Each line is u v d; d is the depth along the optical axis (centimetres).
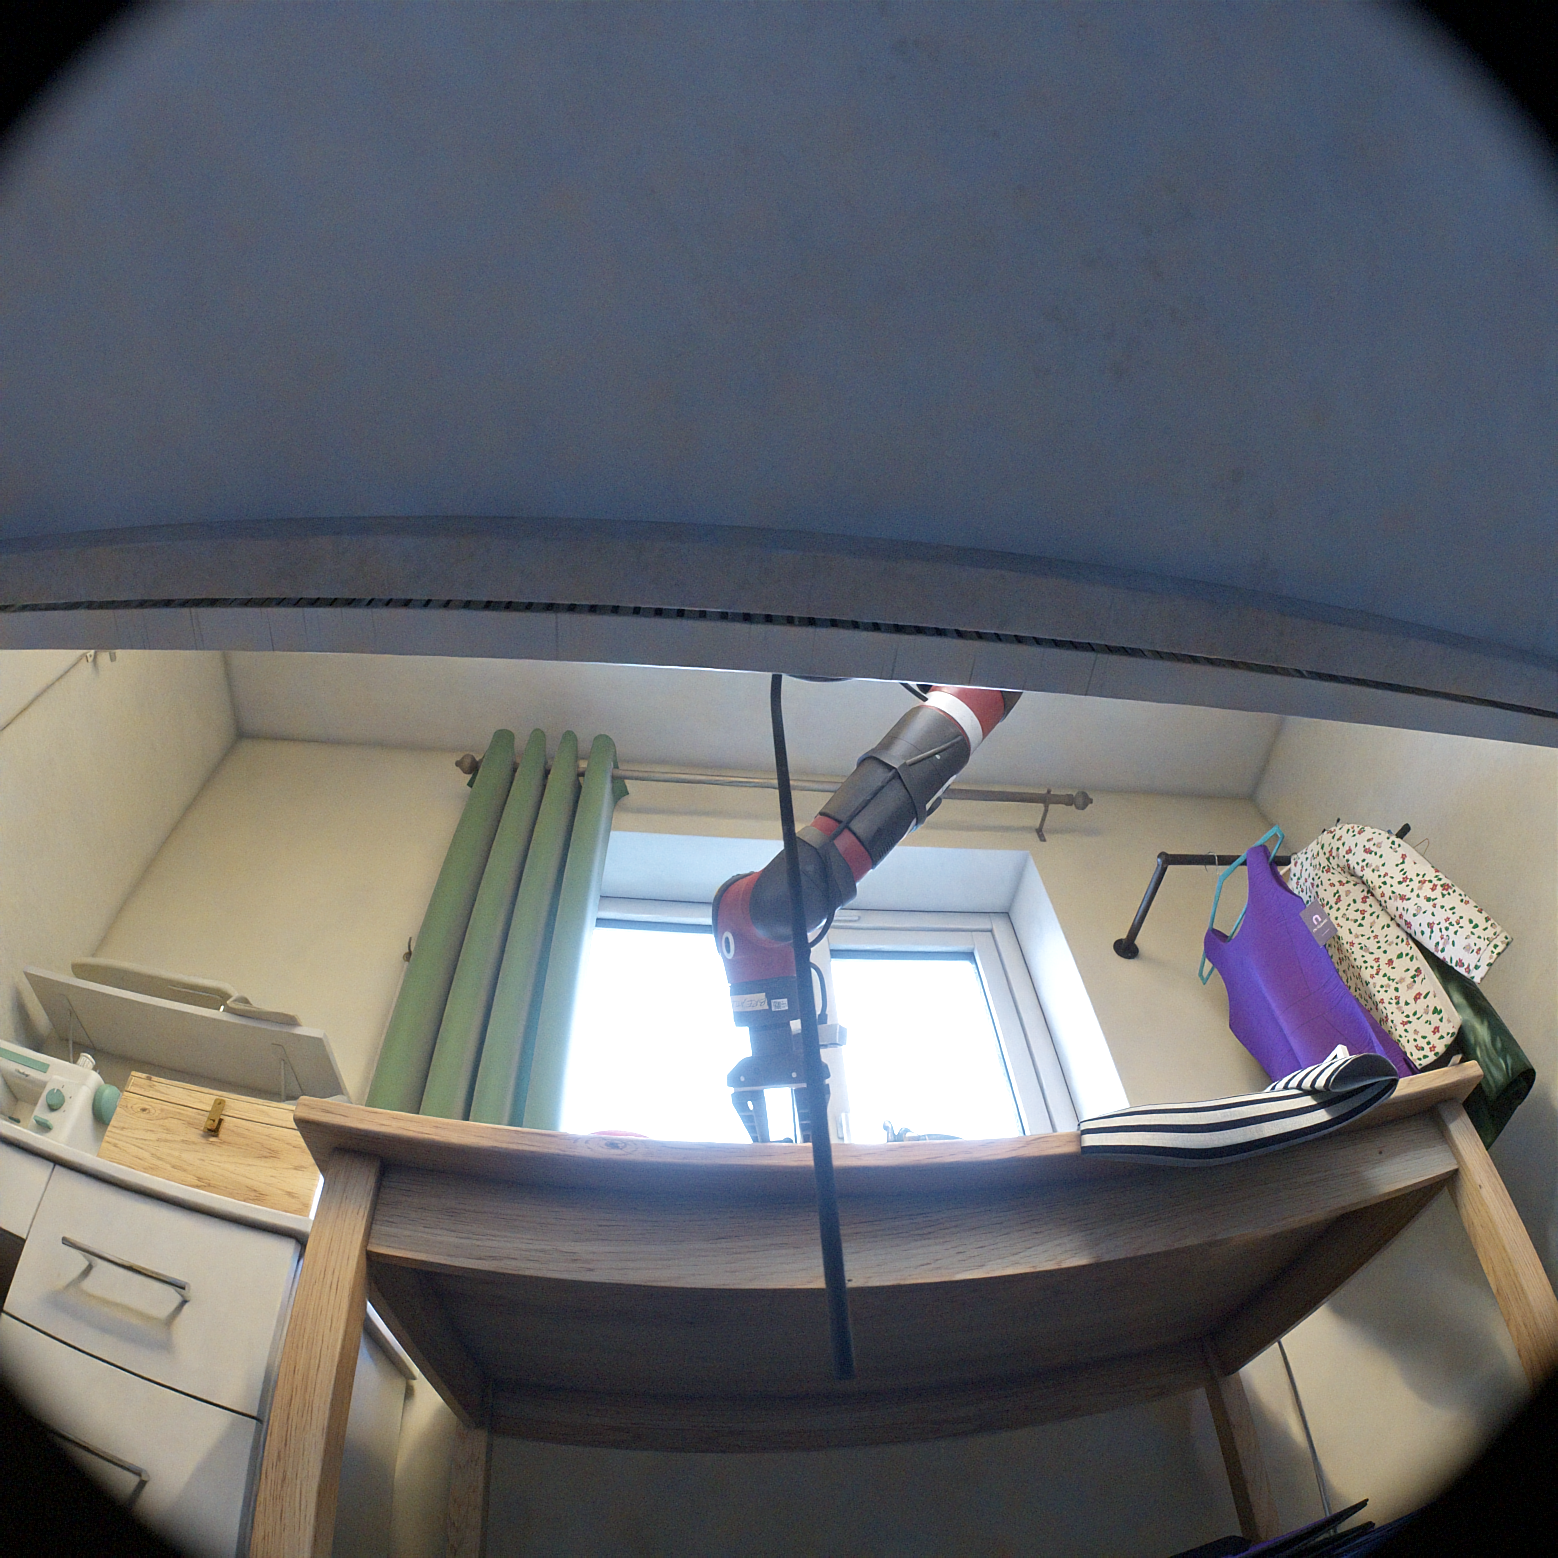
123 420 41.4
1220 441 46.8
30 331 36.6
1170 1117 64.8
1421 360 43.0
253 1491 46.3
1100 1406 95.9
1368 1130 70.8
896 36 34.2
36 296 35.5
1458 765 166.3
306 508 46.2
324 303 39.9
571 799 208.8
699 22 33.4
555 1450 92.8
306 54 31.4
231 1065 131.7
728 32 33.9
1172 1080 162.5
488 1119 123.3
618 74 34.8
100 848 156.3
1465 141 33.6
